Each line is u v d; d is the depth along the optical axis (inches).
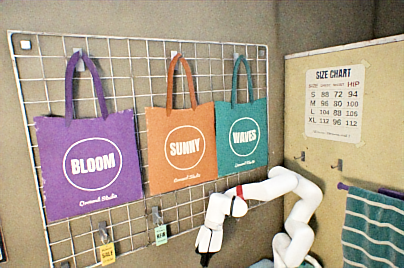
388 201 34.24
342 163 49.00
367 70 42.91
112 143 37.52
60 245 38.55
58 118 33.89
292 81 56.44
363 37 72.61
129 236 43.19
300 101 55.37
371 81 42.62
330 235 53.55
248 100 53.69
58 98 35.87
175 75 44.48
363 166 45.70
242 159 50.99
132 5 39.30
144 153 43.46
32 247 36.68
